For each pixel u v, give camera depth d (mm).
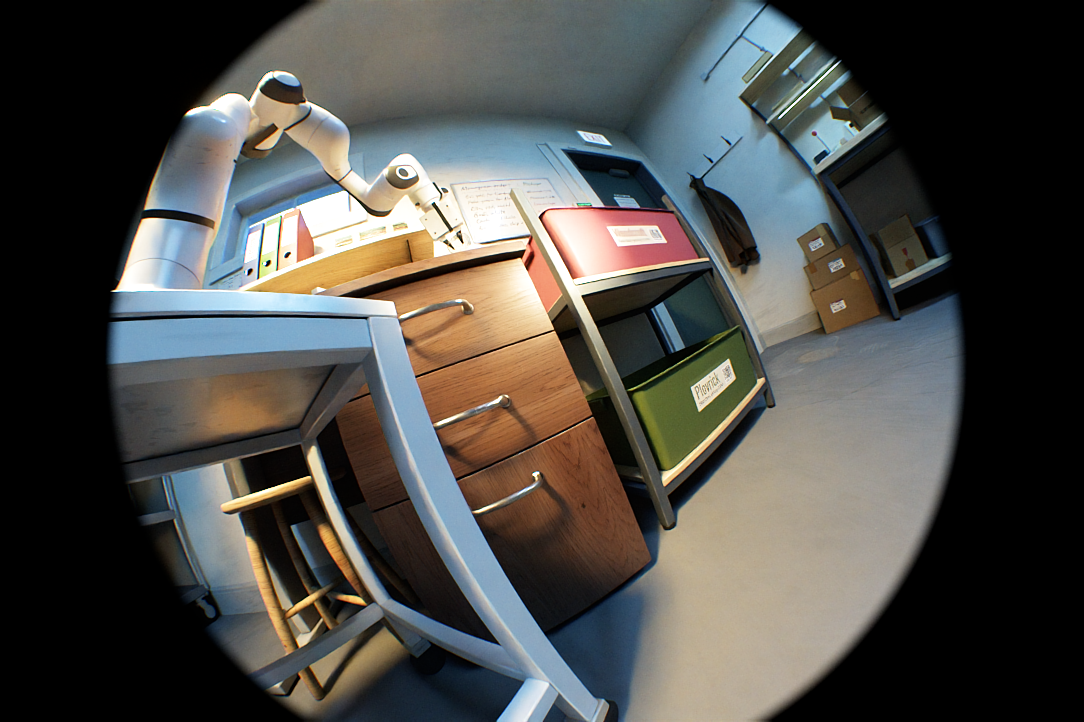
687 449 597
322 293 345
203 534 393
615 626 303
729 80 974
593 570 376
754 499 434
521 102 1519
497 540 350
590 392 1102
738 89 972
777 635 135
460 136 1341
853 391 473
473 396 403
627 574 389
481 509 323
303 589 405
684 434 603
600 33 968
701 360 684
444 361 403
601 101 1669
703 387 663
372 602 316
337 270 759
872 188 567
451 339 416
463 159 1277
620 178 1931
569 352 1123
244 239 838
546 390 443
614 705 136
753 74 704
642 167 1918
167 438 105
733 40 689
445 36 791
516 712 91
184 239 105
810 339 1190
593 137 1745
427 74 1022
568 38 998
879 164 443
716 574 310
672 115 1571
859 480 243
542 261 767
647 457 542
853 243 849
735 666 131
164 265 84
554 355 465
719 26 676
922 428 165
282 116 238
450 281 442
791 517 312
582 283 616
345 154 441
